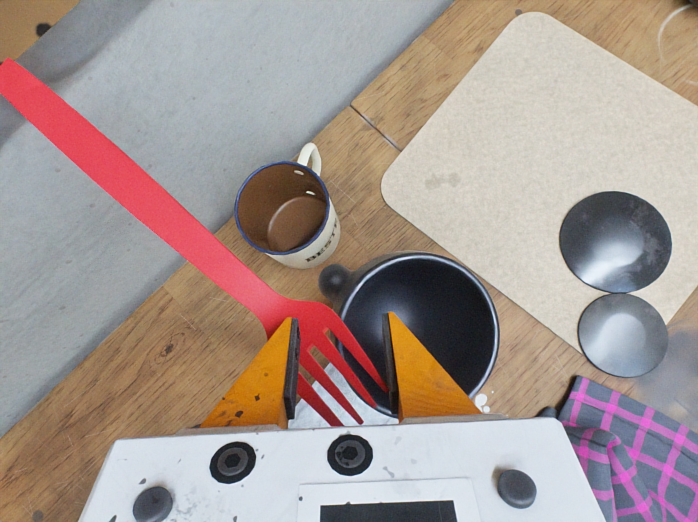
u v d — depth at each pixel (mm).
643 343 446
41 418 506
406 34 544
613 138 487
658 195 473
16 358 451
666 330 448
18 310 402
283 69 424
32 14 214
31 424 506
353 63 505
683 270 459
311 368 161
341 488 84
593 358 450
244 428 120
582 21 514
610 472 408
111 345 511
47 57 264
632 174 479
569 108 497
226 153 454
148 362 504
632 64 500
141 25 291
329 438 93
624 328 450
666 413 443
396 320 155
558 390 456
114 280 474
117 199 186
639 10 509
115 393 502
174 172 418
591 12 514
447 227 490
